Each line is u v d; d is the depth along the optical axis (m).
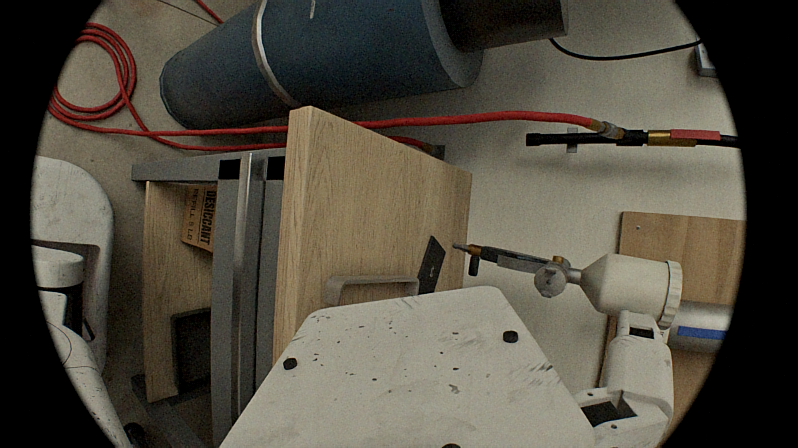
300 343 0.105
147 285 0.779
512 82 0.711
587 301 0.610
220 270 0.523
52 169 0.469
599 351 0.591
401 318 0.110
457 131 0.787
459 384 0.072
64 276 0.384
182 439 0.674
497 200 0.725
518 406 0.061
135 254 0.907
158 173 0.722
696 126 0.503
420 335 0.097
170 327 0.834
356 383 0.079
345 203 0.387
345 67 0.539
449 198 0.653
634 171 0.569
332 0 0.479
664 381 0.066
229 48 0.664
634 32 0.563
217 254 0.531
